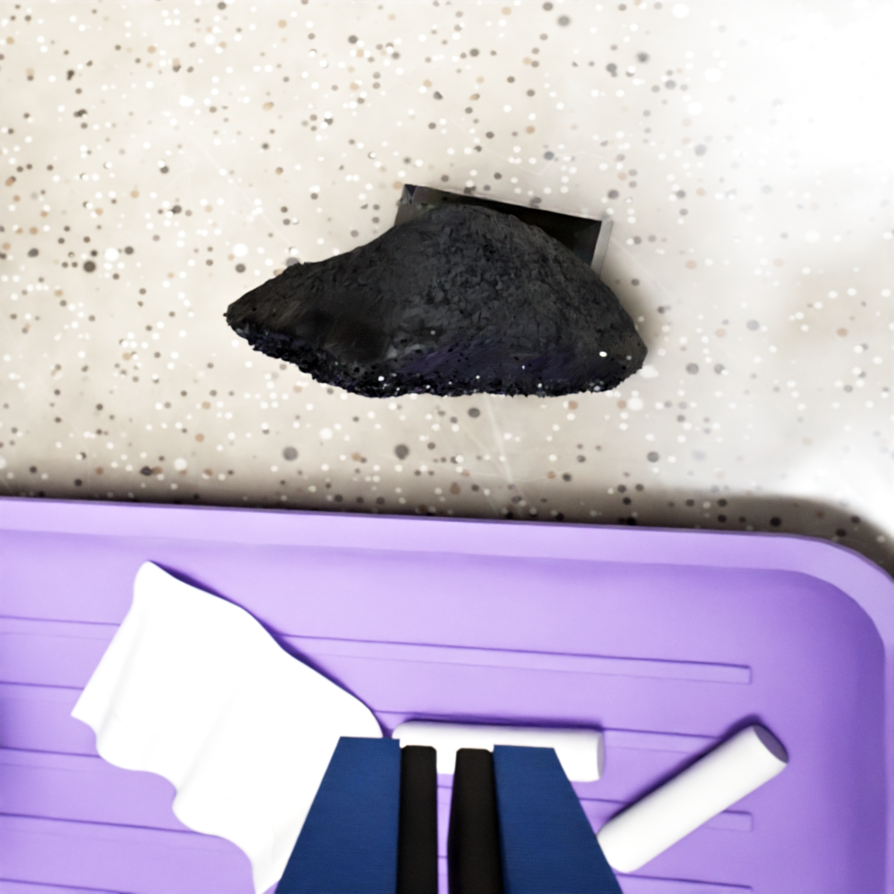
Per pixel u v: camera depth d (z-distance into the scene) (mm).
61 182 344
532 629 314
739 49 310
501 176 321
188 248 336
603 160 316
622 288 315
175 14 338
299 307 264
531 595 314
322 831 78
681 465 311
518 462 319
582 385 279
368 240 327
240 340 333
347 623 323
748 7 310
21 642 340
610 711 311
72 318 342
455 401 322
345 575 322
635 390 314
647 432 313
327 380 262
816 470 305
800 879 301
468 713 317
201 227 336
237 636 326
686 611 307
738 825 303
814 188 306
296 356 264
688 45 312
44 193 344
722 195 310
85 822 336
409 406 324
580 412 316
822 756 300
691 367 311
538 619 314
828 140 306
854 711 294
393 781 84
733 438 309
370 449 326
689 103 312
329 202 329
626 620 310
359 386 251
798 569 284
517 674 315
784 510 306
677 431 312
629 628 310
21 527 320
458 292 250
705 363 311
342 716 321
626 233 315
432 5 325
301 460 330
